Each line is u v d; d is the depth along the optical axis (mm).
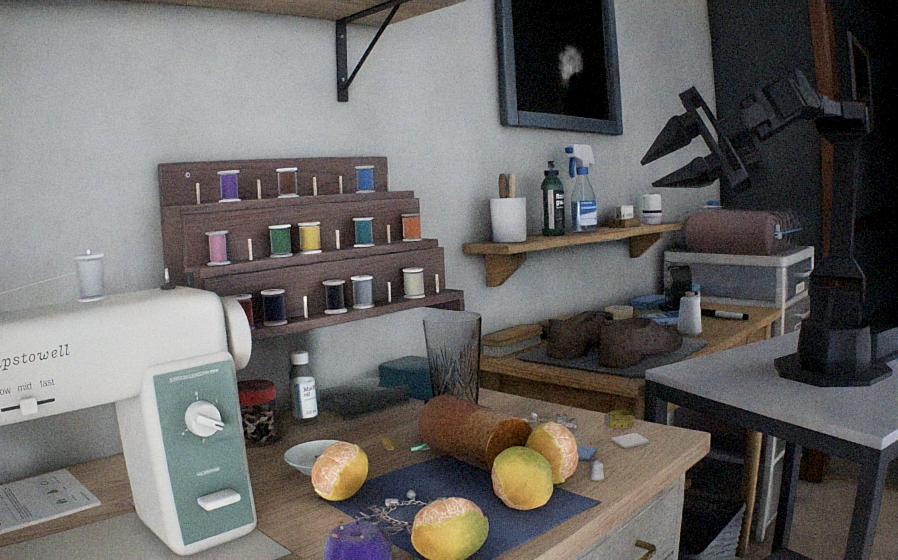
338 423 1053
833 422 793
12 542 608
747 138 820
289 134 1106
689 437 909
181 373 608
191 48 959
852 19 2878
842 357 961
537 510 727
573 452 775
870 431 743
